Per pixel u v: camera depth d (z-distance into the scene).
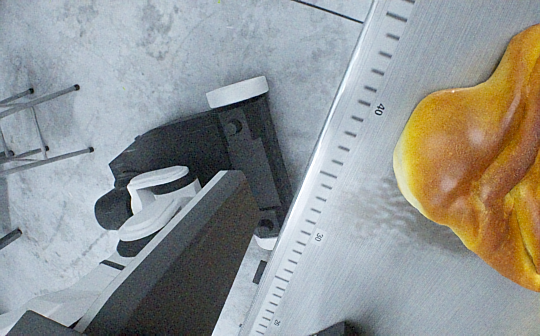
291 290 0.255
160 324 0.064
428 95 0.164
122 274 0.065
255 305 0.271
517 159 0.135
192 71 1.129
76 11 1.131
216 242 0.082
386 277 0.231
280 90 1.086
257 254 1.388
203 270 0.077
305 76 1.050
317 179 0.212
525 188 0.143
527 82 0.135
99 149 1.358
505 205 0.146
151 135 1.074
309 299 0.255
